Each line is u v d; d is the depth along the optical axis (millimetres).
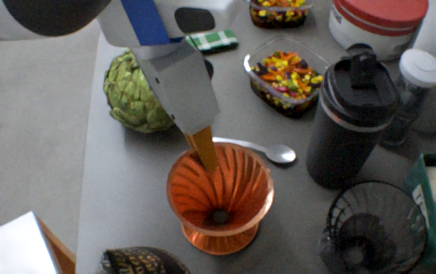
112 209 528
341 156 467
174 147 579
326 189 535
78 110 1779
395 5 601
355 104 396
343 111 405
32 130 1726
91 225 516
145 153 575
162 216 521
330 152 470
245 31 710
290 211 519
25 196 1544
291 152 561
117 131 598
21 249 577
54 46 2025
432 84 446
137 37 326
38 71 1929
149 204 531
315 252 487
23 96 1841
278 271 476
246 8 747
